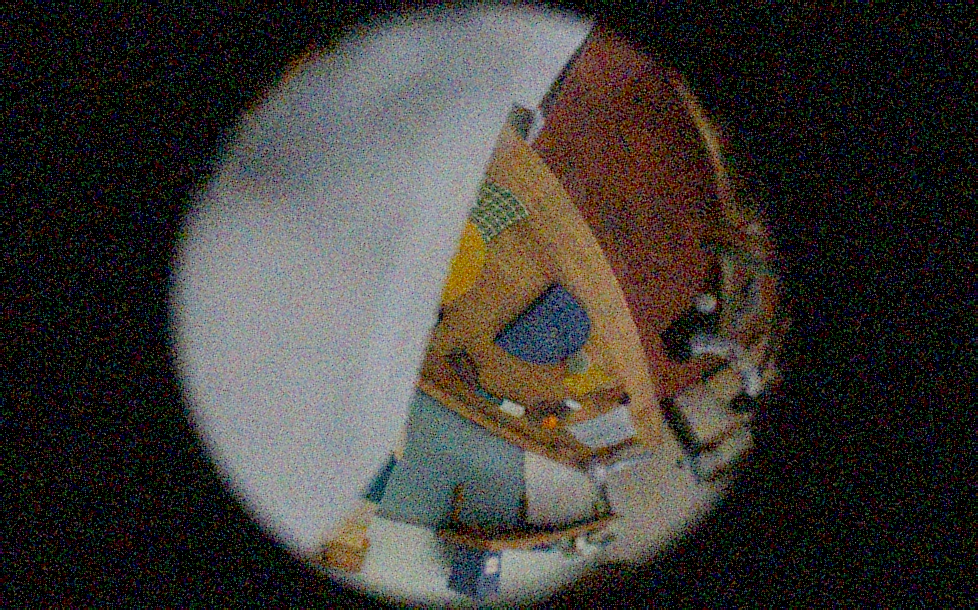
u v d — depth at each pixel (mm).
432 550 253
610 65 473
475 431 638
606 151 794
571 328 409
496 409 681
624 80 508
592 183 916
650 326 1370
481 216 332
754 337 1173
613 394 565
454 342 511
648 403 595
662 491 999
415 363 63
